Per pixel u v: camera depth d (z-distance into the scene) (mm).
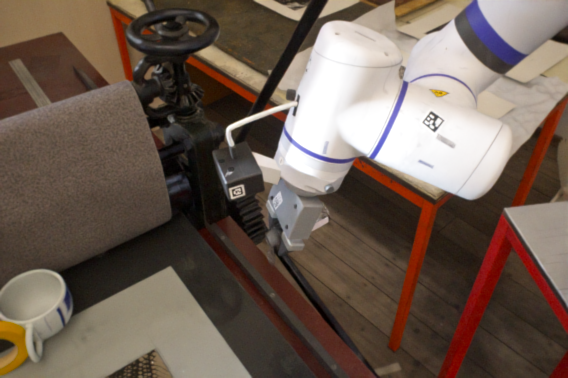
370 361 1809
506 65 645
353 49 549
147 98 854
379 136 586
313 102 592
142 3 2216
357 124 586
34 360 764
